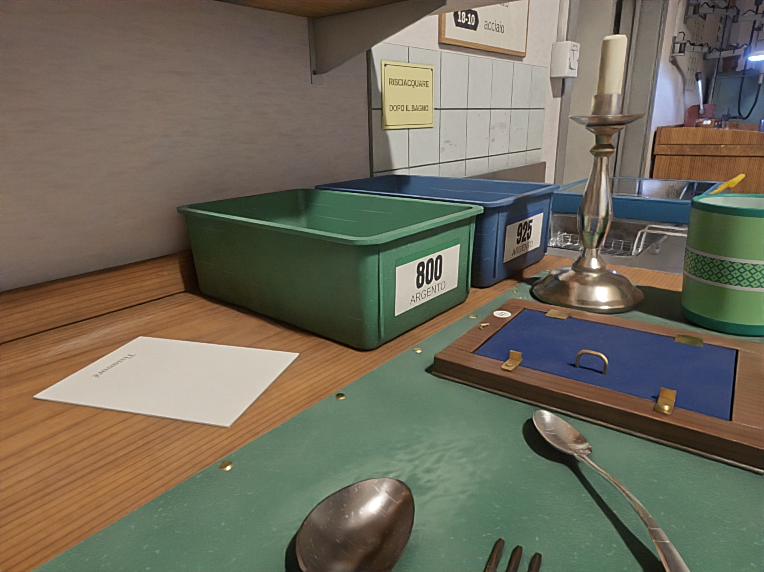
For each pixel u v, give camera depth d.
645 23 2.064
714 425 0.286
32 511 0.259
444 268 0.481
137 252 0.565
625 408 0.303
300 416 0.330
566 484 0.264
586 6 2.128
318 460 0.287
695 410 0.301
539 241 0.655
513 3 1.091
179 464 0.291
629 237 0.908
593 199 0.493
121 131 0.530
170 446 0.308
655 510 0.246
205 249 0.538
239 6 0.608
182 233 0.602
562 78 1.389
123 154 0.535
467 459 0.285
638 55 2.107
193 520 0.246
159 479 0.279
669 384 0.330
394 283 0.425
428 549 0.227
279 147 0.690
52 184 0.490
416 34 0.873
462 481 0.268
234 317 0.507
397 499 0.247
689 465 0.277
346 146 0.790
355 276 0.401
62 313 0.490
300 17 0.679
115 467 0.290
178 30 0.557
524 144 1.262
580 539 0.230
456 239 0.486
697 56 2.717
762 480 0.265
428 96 0.914
